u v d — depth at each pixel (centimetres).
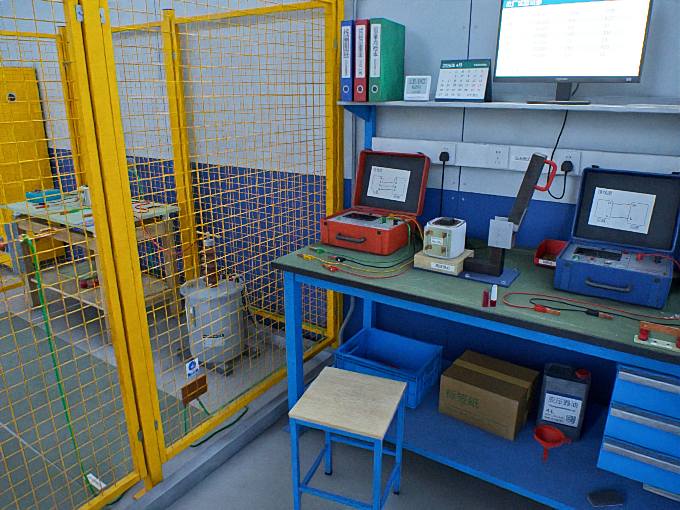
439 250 181.8
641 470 141.9
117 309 157.4
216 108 297.5
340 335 269.5
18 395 245.7
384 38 196.0
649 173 172.8
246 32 270.5
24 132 397.0
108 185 146.4
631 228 179.7
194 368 192.3
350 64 203.9
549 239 199.9
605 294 159.7
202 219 330.7
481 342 241.6
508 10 180.2
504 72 185.3
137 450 173.5
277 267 197.1
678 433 131.1
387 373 210.5
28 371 267.5
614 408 139.2
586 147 193.9
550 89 195.6
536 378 200.2
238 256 320.7
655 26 171.2
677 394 131.4
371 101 203.1
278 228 295.2
